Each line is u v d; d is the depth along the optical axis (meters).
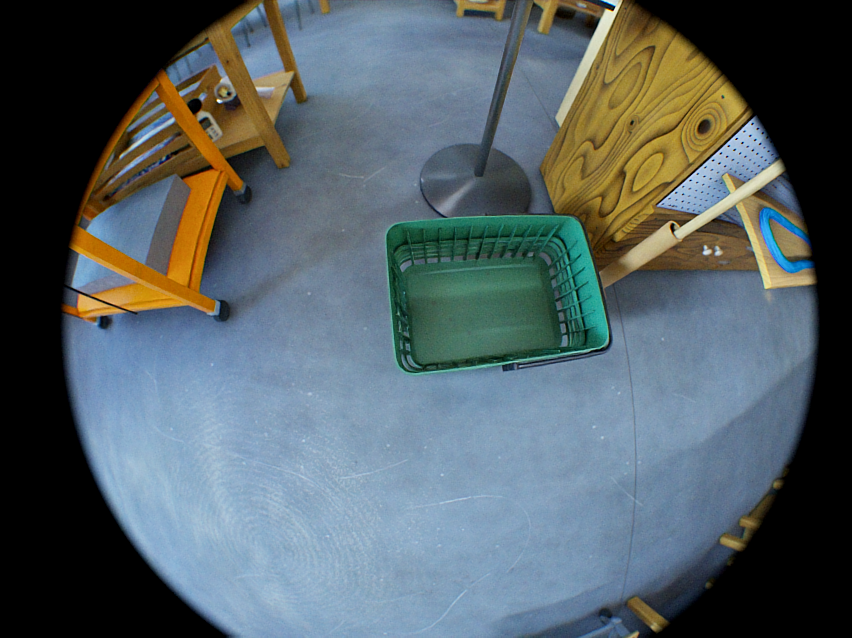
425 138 0.974
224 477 0.698
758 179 0.227
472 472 0.760
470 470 0.761
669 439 0.799
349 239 0.874
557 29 1.365
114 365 0.720
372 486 0.736
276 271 0.842
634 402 0.821
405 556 0.693
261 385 0.771
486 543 0.713
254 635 0.527
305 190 0.905
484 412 0.795
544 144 1.007
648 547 0.707
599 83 0.494
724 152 0.277
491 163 0.930
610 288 0.893
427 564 0.690
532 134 1.015
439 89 1.050
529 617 0.644
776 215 0.303
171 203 0.572
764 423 0.826
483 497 0.745
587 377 0.829
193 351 0.772
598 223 0.696
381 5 1.334
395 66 1.086
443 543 0.709
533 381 0.819
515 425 0.792
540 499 0.749
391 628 0.616
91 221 0.515
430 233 0.630
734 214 0.478
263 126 0.696
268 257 0.850
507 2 1.470
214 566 0.603
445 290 0.779
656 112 0.368
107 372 0.708
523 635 0.620
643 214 0.528
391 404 0.786
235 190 0.797
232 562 0.622
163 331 0.774
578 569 0.693
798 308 1.017
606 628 0.513
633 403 0.820
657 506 0.745
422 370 0.551
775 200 0.351
